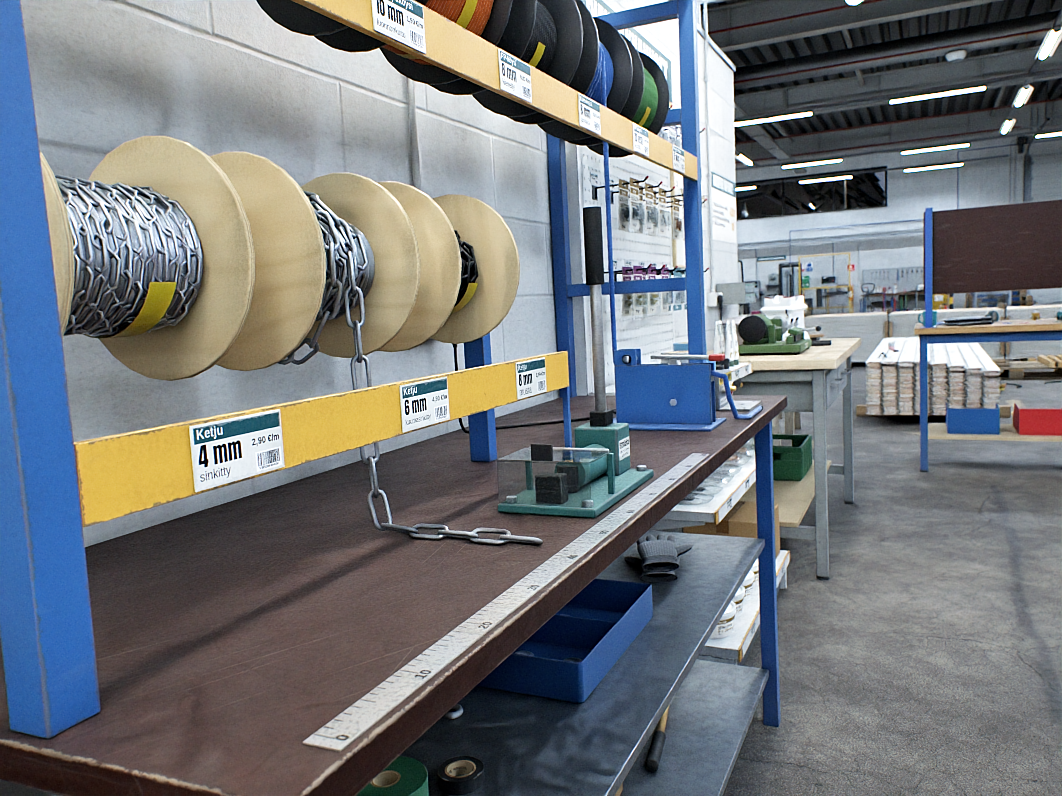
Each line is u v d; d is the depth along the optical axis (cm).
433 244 120.2
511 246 136.2
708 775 179.9
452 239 118.8
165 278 79.8
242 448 73.2
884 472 532.5
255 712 59.7
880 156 2530.6
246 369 98.0
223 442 71.2
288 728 57.1
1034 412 507.8
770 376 342.3
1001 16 1526.3
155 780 52.2
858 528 412.4
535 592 80.5
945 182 2467.8
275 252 94.3
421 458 156.7
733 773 208.6
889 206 2535.3
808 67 1567.6
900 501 459.8
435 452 162.4
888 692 246.1
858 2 414.4
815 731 226.4
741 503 331.3
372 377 162.8
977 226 502.6
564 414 140.9
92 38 109.2
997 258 500.2
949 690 246.0
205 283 84.8
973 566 350.5
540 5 158.1
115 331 81.6
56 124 104.6
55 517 58.0
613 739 126.7
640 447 156.2
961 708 235.5
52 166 104.1
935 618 298.3
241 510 122.2
